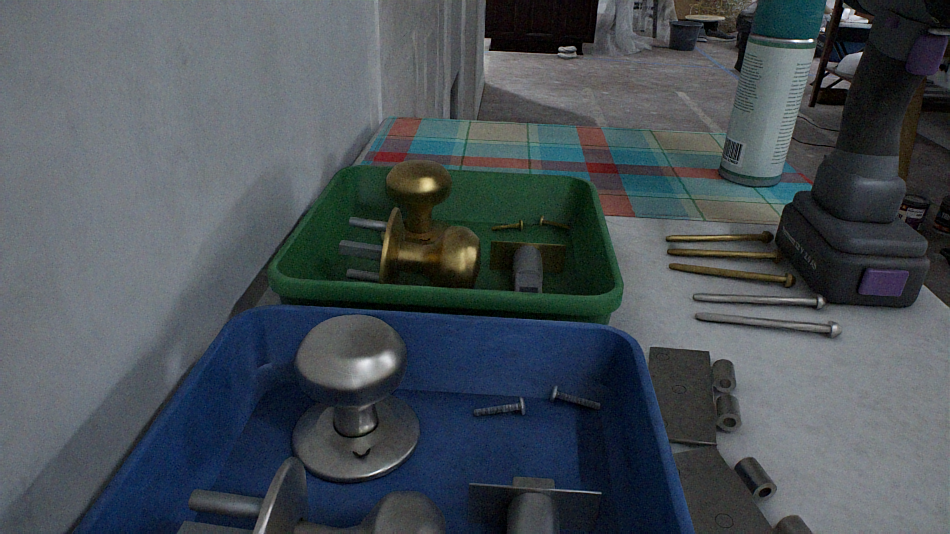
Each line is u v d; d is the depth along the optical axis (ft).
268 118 1.719
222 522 0.940
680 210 2.059
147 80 1.136
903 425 1.197
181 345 1.314
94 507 0.788
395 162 2.364
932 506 1.029
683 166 2.443
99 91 1.005
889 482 1.070
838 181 1.603
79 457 1.008
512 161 2.419
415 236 1.737
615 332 1.169
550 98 13.710
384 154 2.439
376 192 1.919
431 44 5.129
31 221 0.876
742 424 1.183
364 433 1.065
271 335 1.216
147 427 1.202
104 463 1.074
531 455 1.081
